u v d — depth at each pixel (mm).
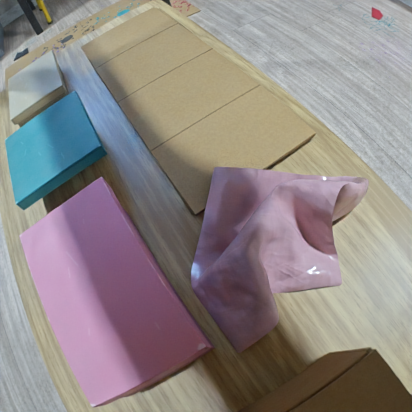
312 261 336
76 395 310
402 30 993
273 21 1117
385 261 332
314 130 445
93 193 357
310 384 184
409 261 324
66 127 455
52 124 467
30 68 601
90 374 251
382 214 362
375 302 311
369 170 396
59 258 322
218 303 332
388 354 275
